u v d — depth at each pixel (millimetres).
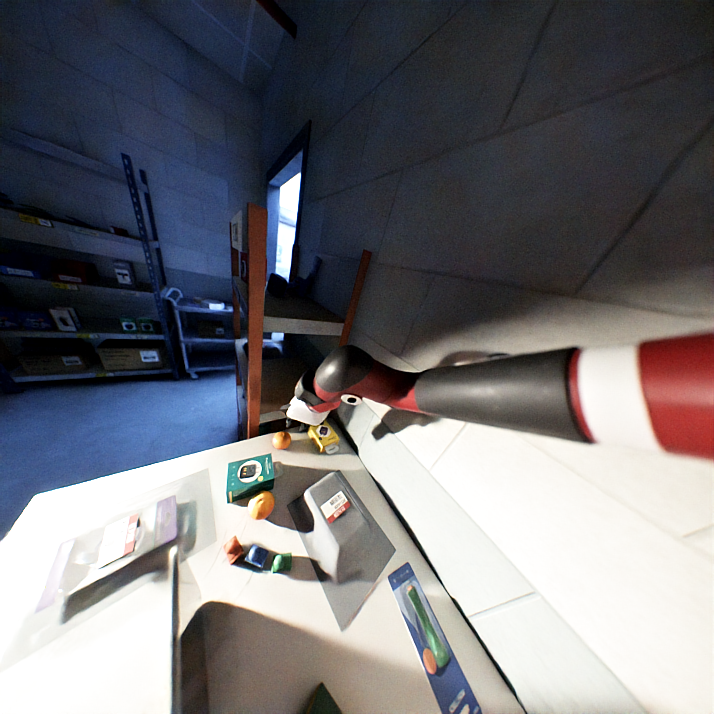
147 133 1388
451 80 363
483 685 338
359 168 601
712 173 179
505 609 342
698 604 197
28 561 333
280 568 391
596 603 254
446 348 403
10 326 1300
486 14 312
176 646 178
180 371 2139
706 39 178
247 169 1744
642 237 211
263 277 443
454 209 372
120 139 1345
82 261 1532
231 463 514
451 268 384
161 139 1431
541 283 279
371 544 477
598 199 233
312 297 965
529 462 302
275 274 712
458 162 361
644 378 119
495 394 193
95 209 1439
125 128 1333
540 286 280
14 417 1298
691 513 197
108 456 1235
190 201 1665
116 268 1413
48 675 259
